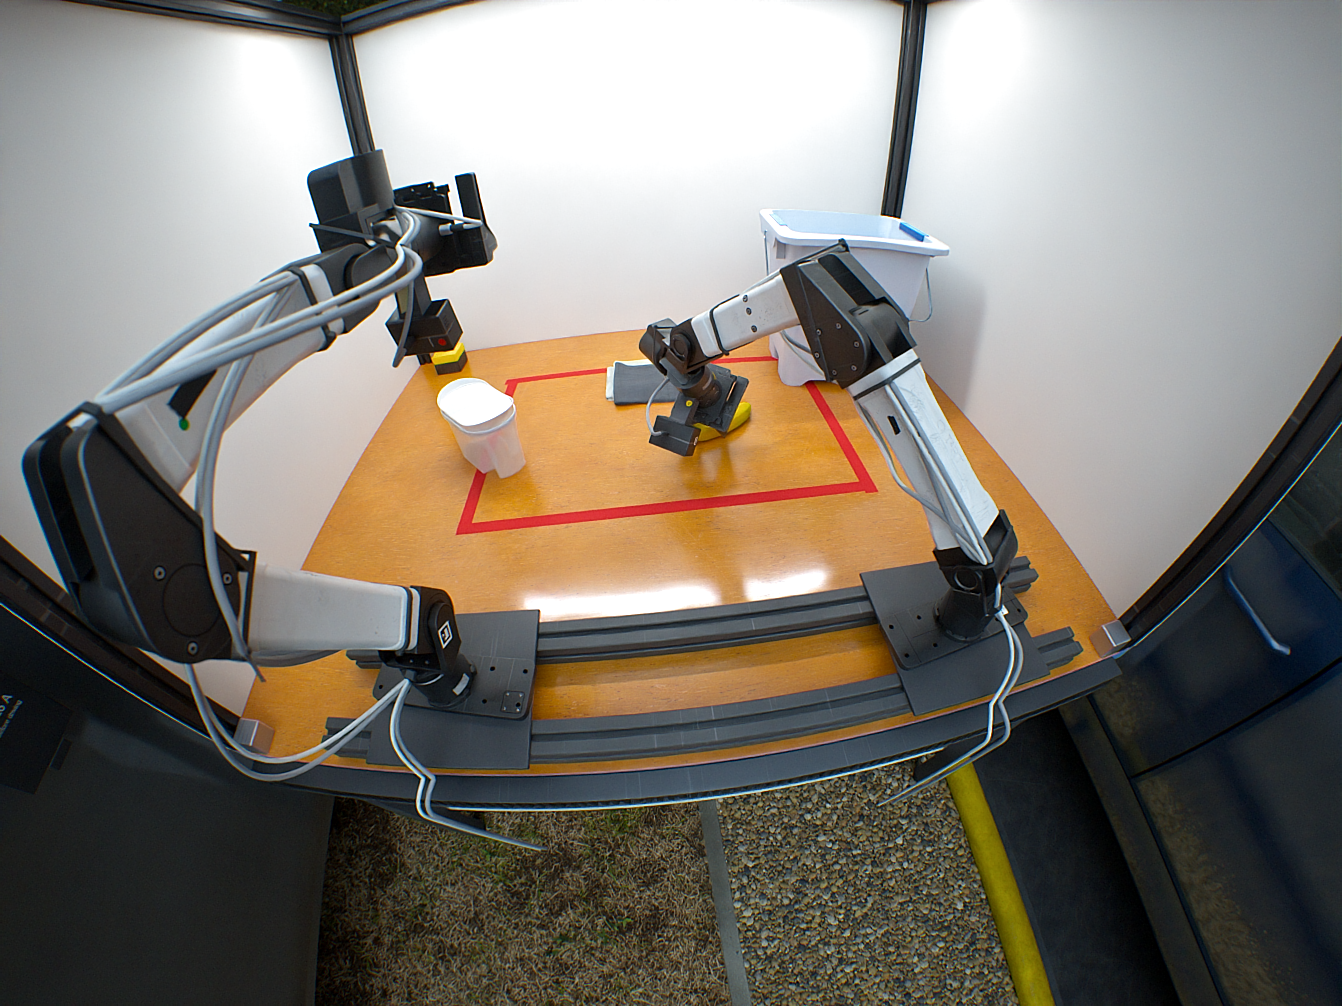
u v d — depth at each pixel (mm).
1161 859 570
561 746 428
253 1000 315
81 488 93
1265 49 165
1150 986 535
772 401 941
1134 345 473
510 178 878
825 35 720
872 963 767
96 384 262
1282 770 362
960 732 462
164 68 239
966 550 411
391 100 686
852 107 842
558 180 903
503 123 787
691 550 666
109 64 173
